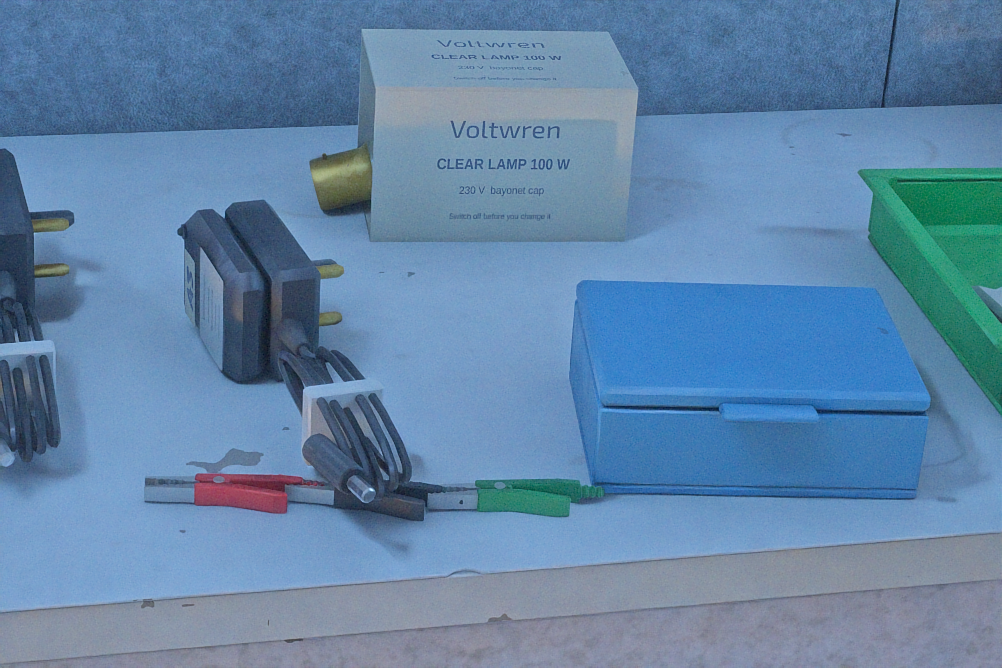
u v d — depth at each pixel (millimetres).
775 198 1032
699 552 764
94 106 1047
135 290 912
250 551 748
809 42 1117
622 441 784
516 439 824
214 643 734
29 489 774
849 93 1134
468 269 947
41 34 1027
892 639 804
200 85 1054
